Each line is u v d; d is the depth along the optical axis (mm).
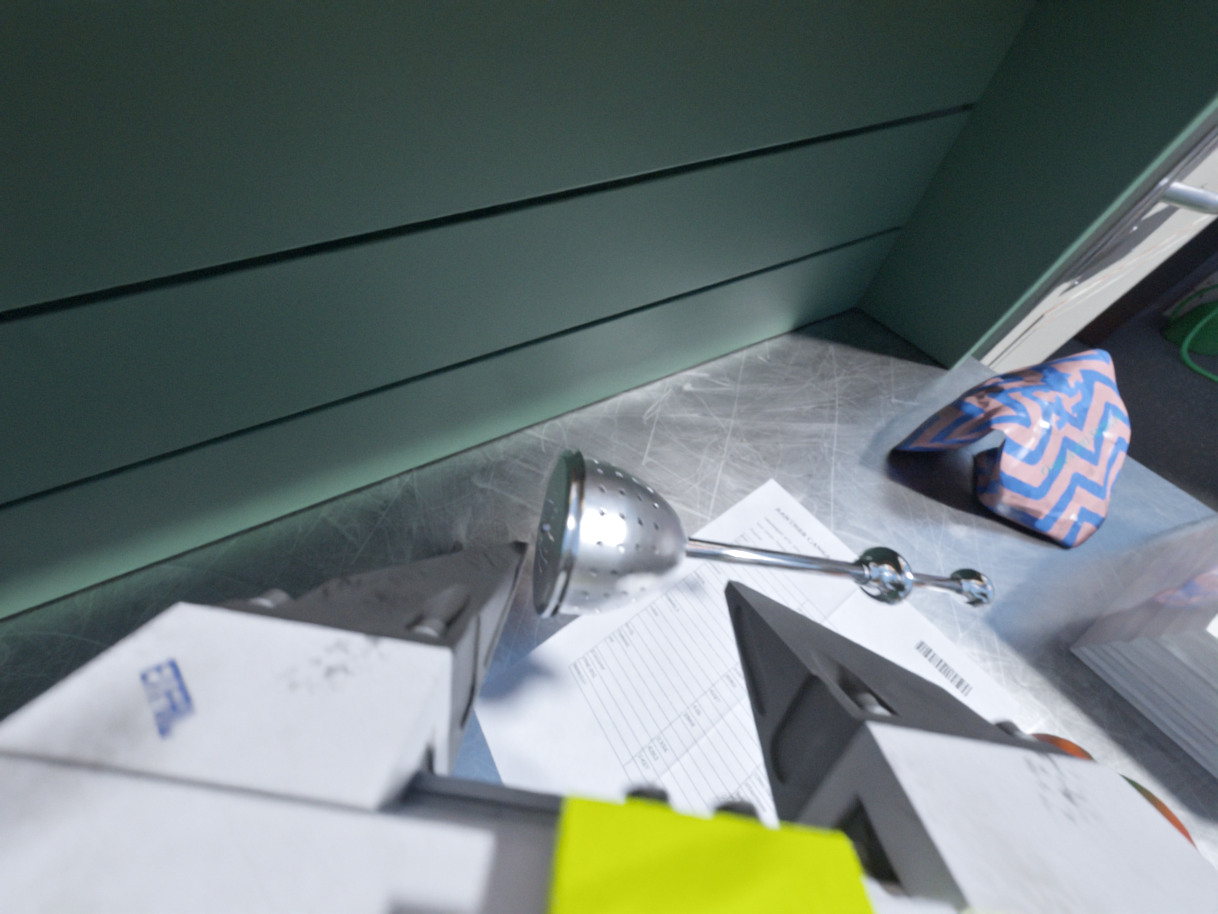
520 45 179
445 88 179
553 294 284
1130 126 264
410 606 72
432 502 337
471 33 169
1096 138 278
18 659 270
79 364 195
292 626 57
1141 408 1566
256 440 267
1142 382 1650
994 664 257
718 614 278
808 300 433
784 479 344
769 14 213
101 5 128
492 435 370
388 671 54
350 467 322
